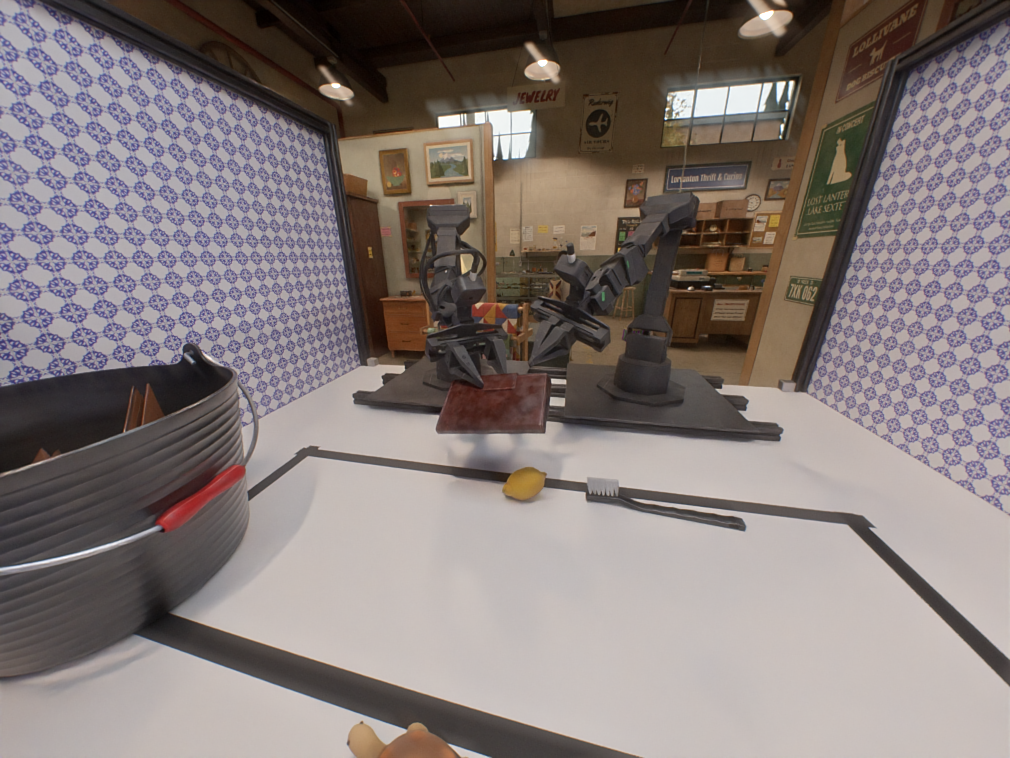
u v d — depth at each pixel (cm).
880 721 26.1
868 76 154.6
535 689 28.9
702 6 454.5
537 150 611.0
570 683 29.3
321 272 97.6
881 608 34.6
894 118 67.0
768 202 565.5
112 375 46.7
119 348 54.0
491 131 352.0
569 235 649.8
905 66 62.6
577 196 623.5
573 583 38.4
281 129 81.1
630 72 544.0
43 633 28.0
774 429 65.5
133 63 53.0
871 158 70.0
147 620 33.6
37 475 24.0
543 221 650.8
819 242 182.5
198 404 33.5
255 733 26.3
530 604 36.2
